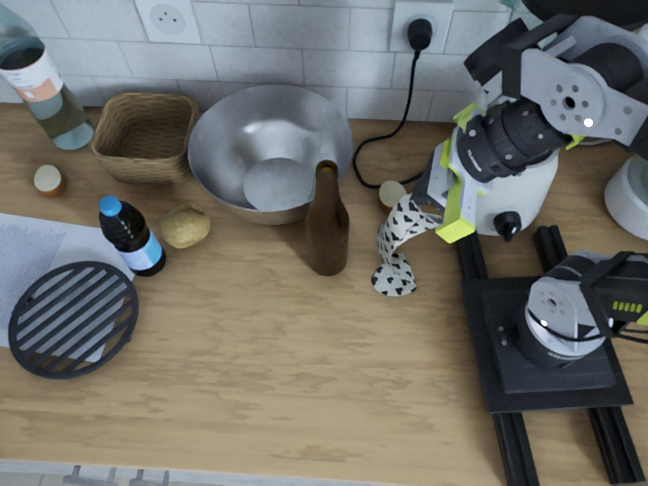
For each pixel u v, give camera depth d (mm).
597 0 477
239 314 728
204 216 758
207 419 656
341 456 633
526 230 796
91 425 653
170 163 777
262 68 826
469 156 499
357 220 806
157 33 767
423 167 859
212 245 785
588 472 624
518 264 766
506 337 648
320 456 633
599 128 387
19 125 909
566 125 405
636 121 359
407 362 692
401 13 711
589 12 470
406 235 641
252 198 822
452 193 509
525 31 433
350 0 709
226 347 703
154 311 731
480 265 731
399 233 641
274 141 861
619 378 644
